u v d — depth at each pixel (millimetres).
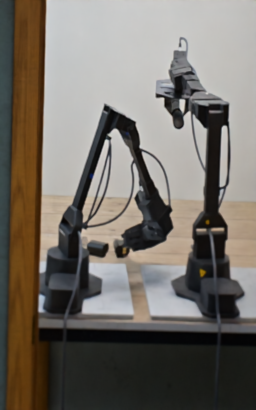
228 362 4215
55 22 3927
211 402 4232
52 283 2996
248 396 4242
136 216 3833
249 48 3979
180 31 3956
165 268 3325
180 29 3955
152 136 4005
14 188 2473
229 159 3168
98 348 4161
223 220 3145
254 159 4038
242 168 4040
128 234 3299
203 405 4231
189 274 3138
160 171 4025
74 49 3944
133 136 3111
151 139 4006
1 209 2492
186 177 4033
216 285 2980
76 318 2976
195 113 3132
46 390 4151
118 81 3969
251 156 4036
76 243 3094
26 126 2456
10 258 2496
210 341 3006
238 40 3973
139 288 3203
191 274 3131
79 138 3991
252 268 3362
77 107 3974
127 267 3359
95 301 3055
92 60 3953
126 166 4015
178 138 4011
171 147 4014
